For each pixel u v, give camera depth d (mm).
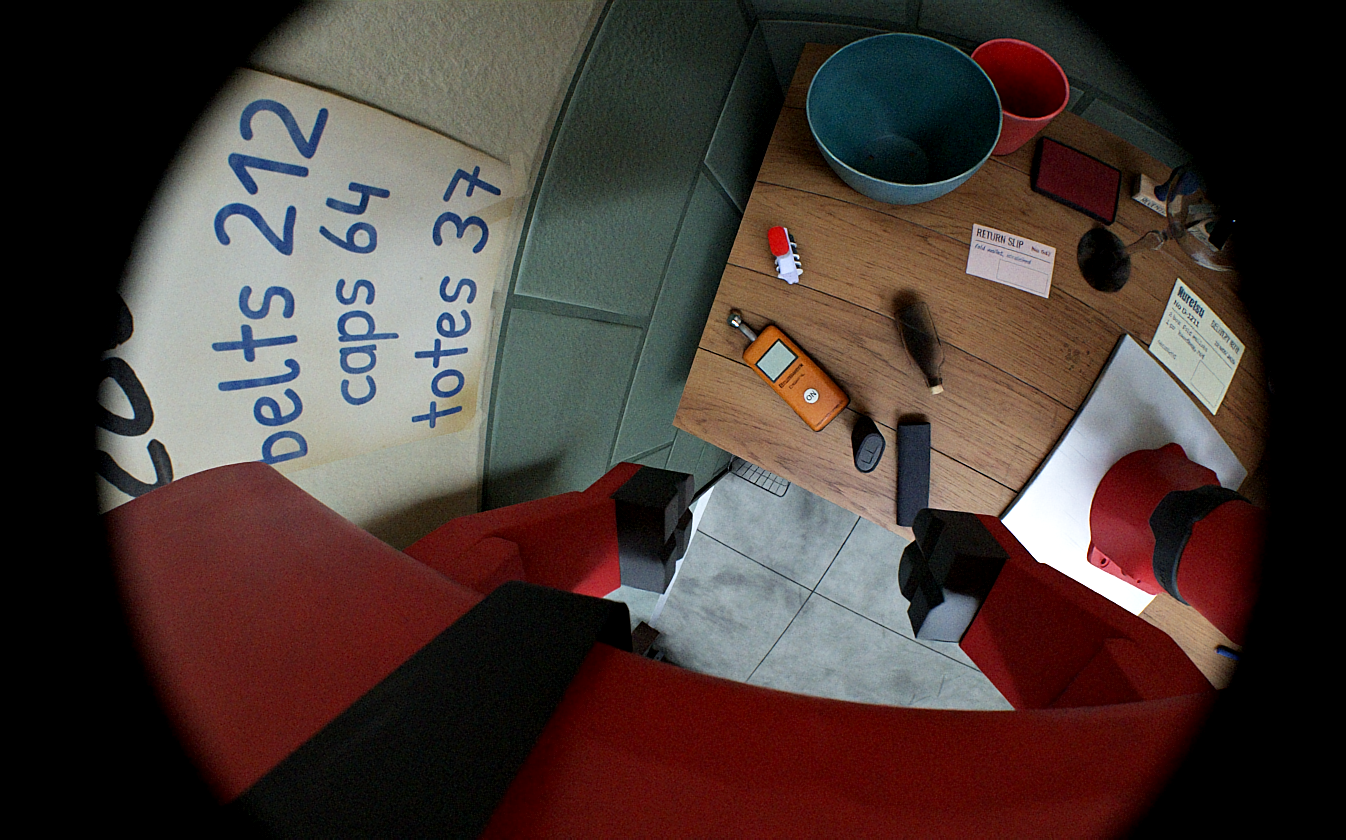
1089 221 220
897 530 401
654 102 254
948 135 246
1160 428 217
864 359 380
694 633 1686
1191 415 191
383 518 219
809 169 350
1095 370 257
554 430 374
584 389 390
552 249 260
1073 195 216
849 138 302
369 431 185
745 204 515
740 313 431
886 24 222
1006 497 333
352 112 91
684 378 627
